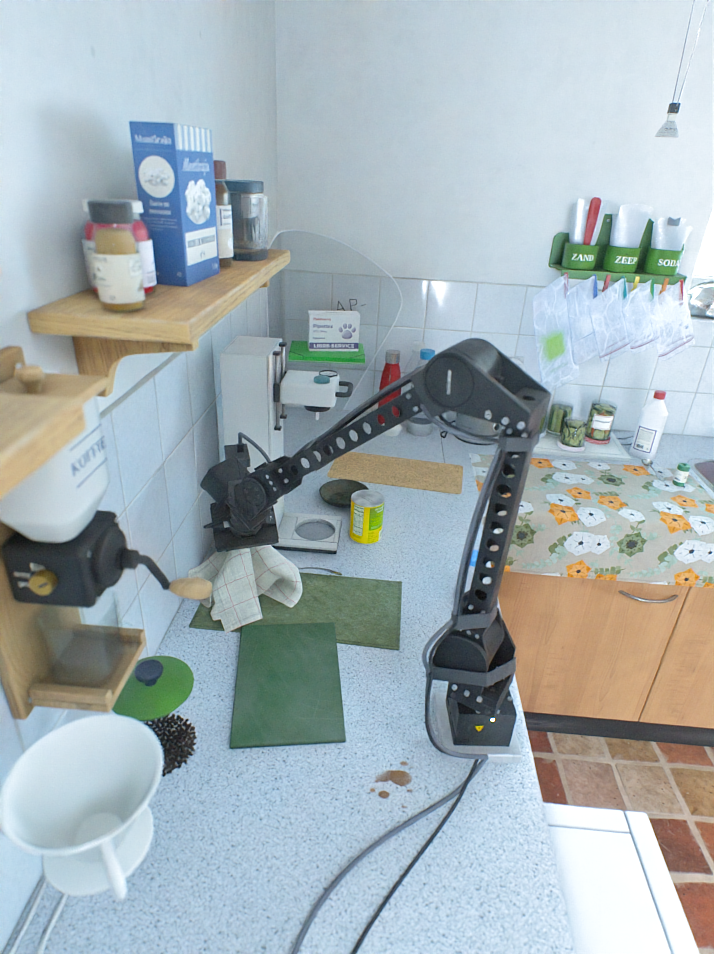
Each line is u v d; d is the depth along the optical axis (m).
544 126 1.662
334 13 1.576
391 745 0.886
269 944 0.653
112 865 0.464
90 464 0.544
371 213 1.794
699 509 1.575
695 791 1.833
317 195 1.781
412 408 0.742
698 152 1.665
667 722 1.872
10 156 0.564
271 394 1.156
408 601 1.182
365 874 0.722
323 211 1.801
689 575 1.568
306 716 0.914
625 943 0.716
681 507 1.580
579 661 1.781
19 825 0.491
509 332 1.920
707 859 1.652
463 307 1.894
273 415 1.193
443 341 1.948
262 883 0.708
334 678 0.983
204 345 1.166
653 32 1.549
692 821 1.748
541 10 1.544
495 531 1.546
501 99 1.640
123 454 0.838
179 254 0.735
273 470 0.911
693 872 1.617
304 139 1.715
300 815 0.784
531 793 0.828
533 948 0.662
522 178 1.725
